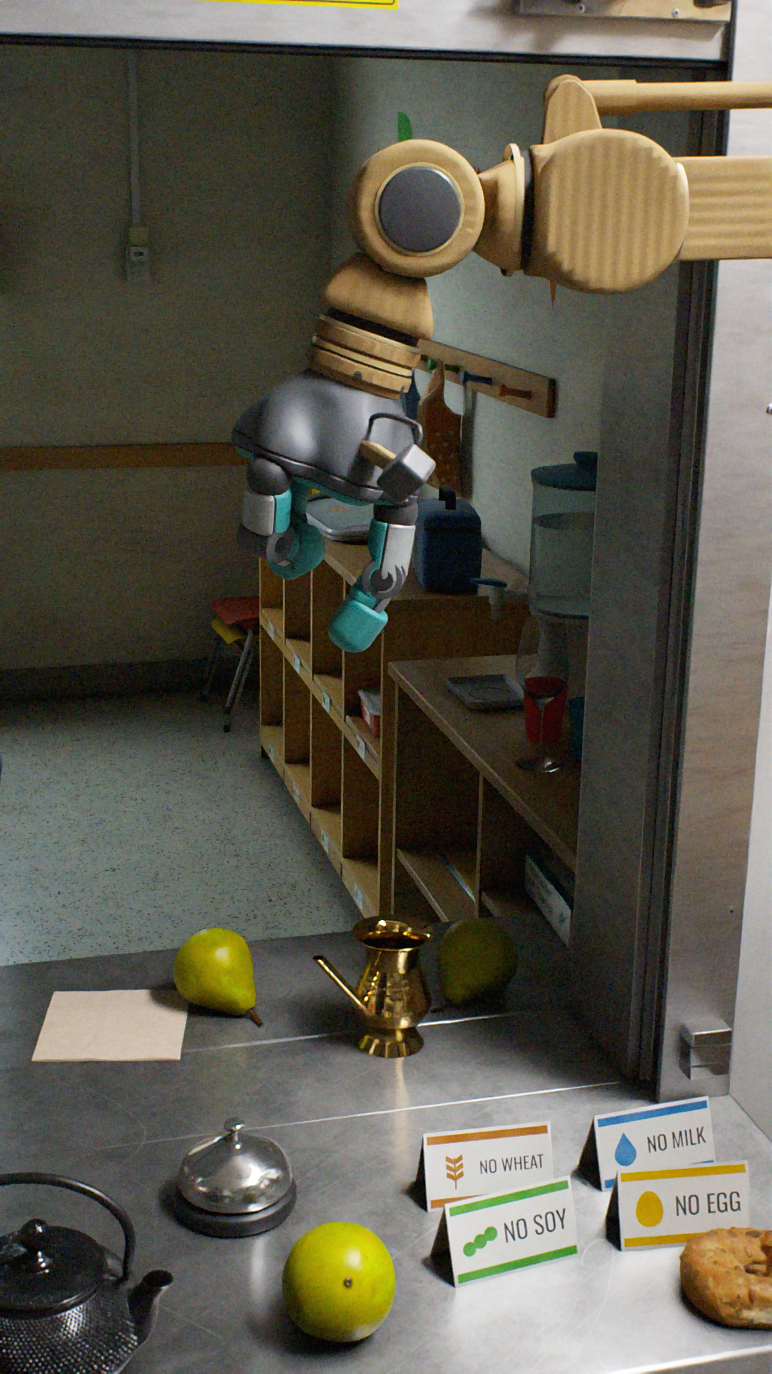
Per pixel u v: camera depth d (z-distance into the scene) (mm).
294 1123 1260
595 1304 1060
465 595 3386
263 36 1011
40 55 4820
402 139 4340
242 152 5040
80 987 1466
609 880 1339
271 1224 1127
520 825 2619
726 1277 1043
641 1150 1191
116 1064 1339
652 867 1284
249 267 5140
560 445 3364
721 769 1224
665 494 1196
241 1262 1096
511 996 1463
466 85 3813
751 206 919
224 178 5047
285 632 4366
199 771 4696
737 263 1118
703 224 919
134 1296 977
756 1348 1023
